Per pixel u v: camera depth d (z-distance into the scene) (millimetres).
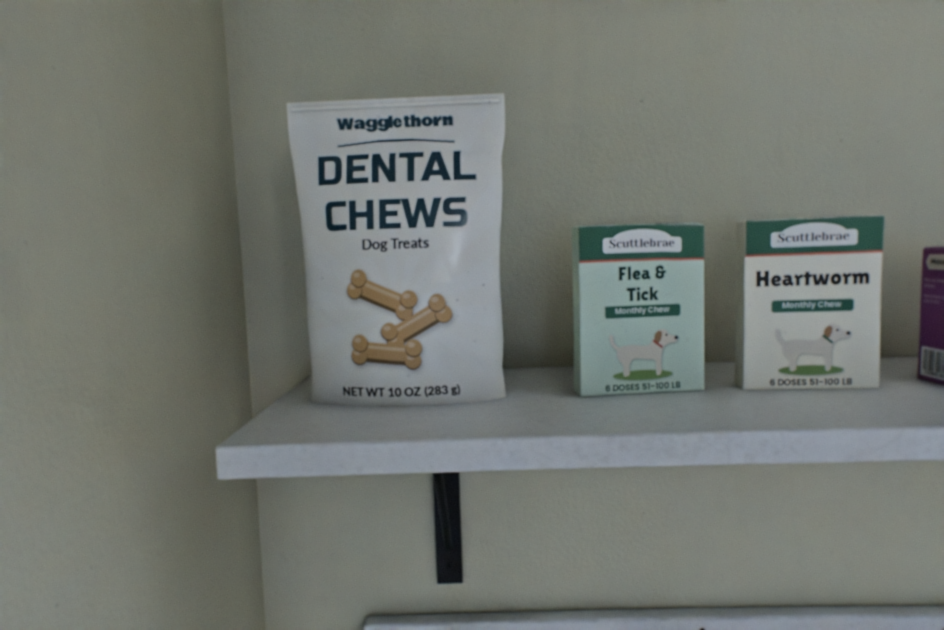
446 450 382
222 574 531
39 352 320
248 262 593
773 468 610
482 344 468
